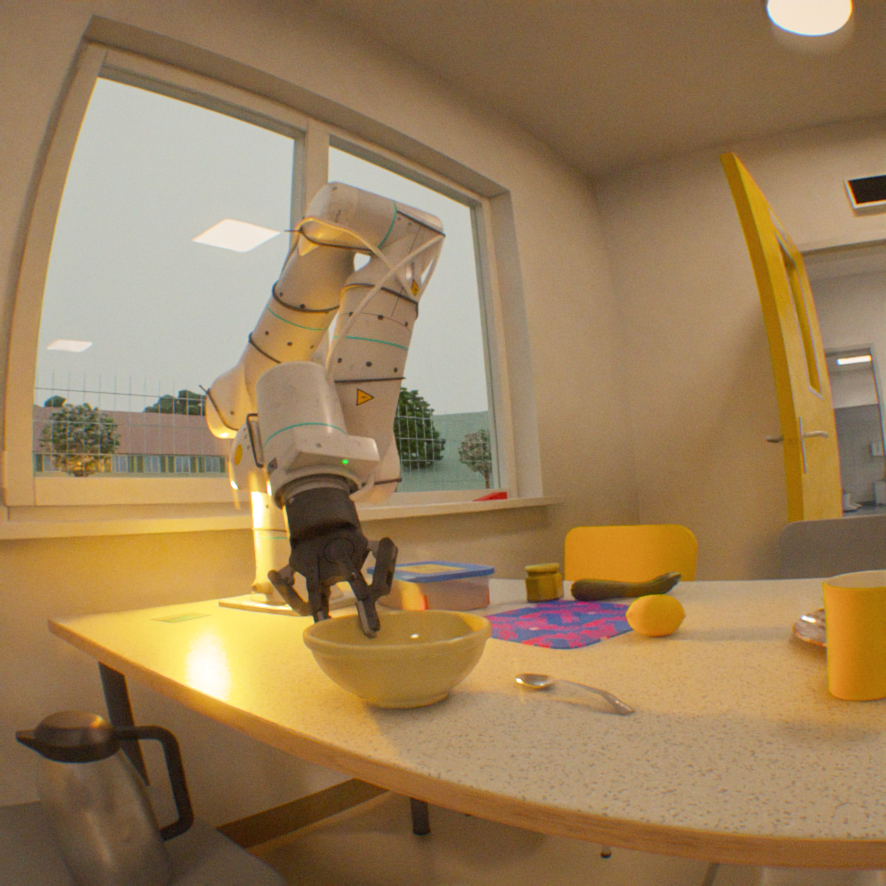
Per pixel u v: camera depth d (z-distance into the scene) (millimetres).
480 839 1234
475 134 2283
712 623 691
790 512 1543
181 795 547
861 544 1105
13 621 921
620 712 429
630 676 526
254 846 1185
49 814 442
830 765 269
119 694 824
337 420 710
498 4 1682
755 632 615
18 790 828
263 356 935
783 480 2531
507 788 320
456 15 1750
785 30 1580
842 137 2233
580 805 287
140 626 830
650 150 2779
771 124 2371
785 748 310
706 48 1846
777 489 2548
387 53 1915
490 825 1306
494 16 1757
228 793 1185
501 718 449
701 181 2750
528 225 2488
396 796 1509
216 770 1179
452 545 1883
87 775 461
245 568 1337
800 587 826
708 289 2763
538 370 2382
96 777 466
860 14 1369
